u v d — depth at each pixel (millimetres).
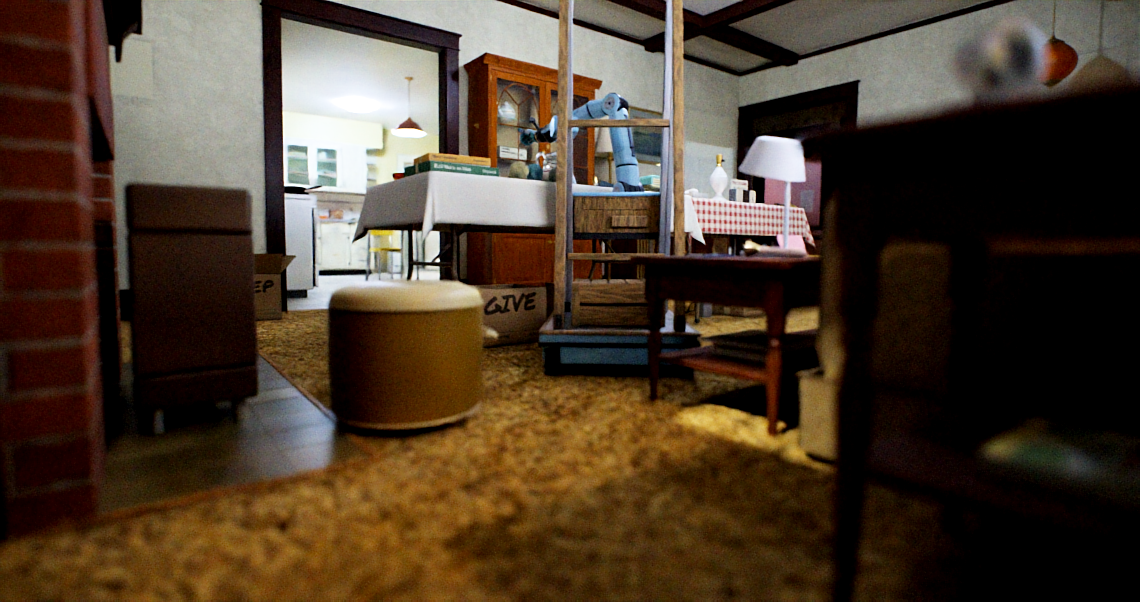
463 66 4581
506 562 794
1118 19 4123
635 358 1935
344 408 1310
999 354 903
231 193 1317
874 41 5523
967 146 531
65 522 868
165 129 3399
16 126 809
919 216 567
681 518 942
